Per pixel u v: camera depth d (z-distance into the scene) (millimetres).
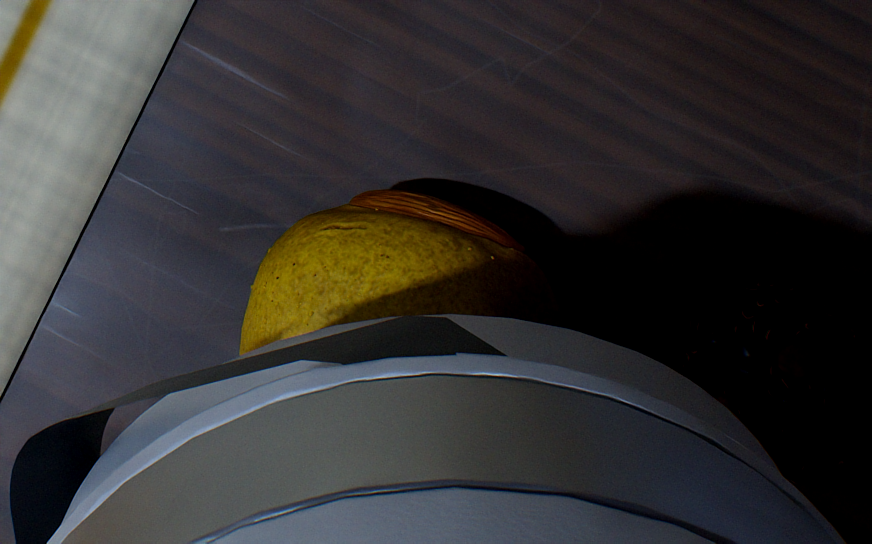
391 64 292
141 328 296
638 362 203
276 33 294
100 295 296
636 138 289
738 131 288
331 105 293
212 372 191
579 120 290
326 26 293
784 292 272
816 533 155
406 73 292
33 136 295
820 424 265
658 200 289
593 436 149
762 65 287
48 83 295
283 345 209
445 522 134
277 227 294
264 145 294
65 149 295
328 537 135
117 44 294
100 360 296
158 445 164
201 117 295
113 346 296
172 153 295
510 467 142
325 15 293
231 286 294
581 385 159
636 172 289
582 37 289
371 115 292
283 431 154
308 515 138
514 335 202
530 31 290
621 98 289
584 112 290
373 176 292
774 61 287
